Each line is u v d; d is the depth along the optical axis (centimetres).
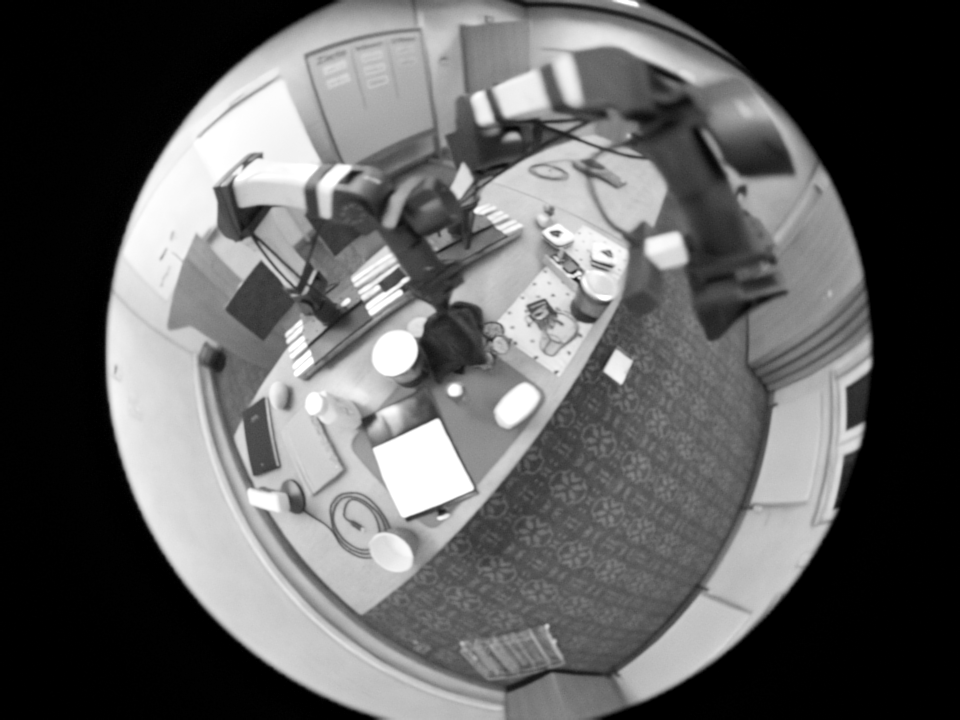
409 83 111.0
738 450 98.2
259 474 40.3
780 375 89.8
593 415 118.1
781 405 83.1
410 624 68.0
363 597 29.9
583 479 105.4
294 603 41.4
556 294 59.1
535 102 13.9
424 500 40.4
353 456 44.8
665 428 112.1
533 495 103.8
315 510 38.8
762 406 107.2
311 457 42.6
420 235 29.8
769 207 110.8
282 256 29.7
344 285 57.2
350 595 29.5
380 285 38.2
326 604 59.2
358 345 55.1
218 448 86.0
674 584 66.4
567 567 85.9
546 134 280.9
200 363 112.4
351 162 143.5
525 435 46.6
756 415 105.5
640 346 132.3
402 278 39.8
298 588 55.3
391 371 41.7
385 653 43.5
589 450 111.1
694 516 86.7
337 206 21.2
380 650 44.4
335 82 65.0
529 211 73.1
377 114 121.4
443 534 38.7
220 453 85.1
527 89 13.0
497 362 52.5
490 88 15.3
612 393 122.1
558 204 75.2
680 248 14.9
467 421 47.8
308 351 53.2
